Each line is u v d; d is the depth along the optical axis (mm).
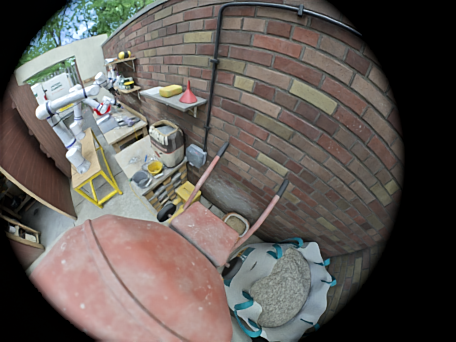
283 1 138
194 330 70
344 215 382
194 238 368
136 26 603
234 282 657
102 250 131
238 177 939
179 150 1052
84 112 3544
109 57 1261
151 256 160
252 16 256
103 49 1246
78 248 115
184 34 491
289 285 463
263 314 358
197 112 839
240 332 339
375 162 183
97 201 1287
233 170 936
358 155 252
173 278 138
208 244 361
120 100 1899
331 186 415
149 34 609
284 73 352
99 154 2040
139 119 1494
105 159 1792
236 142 760
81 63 1158
